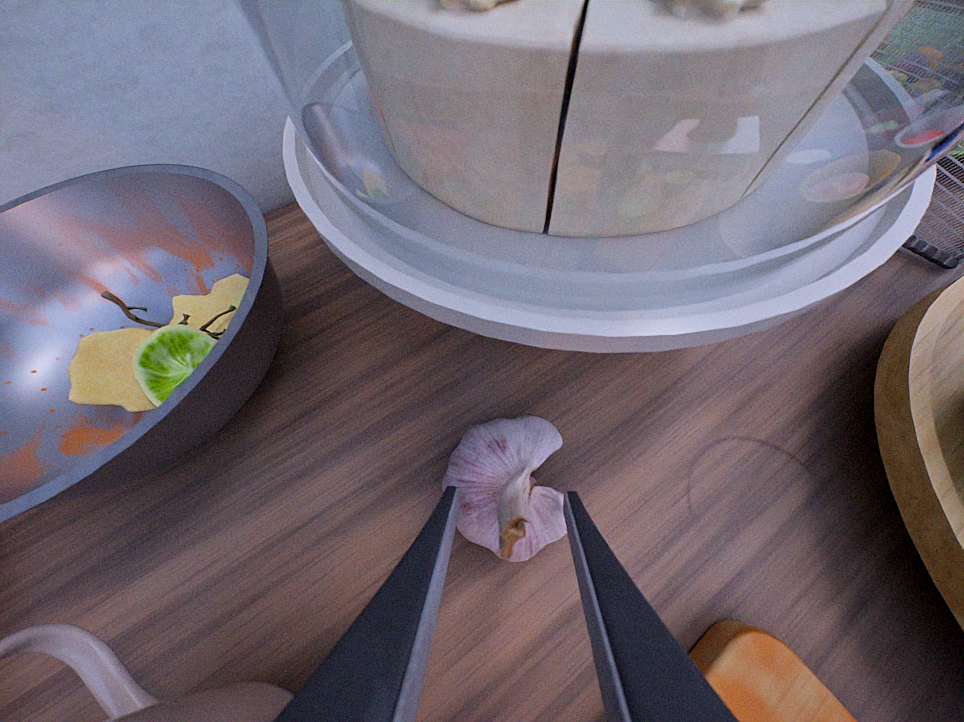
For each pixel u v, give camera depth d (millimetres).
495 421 139
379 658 63
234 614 138
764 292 97
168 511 158
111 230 184
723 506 147
